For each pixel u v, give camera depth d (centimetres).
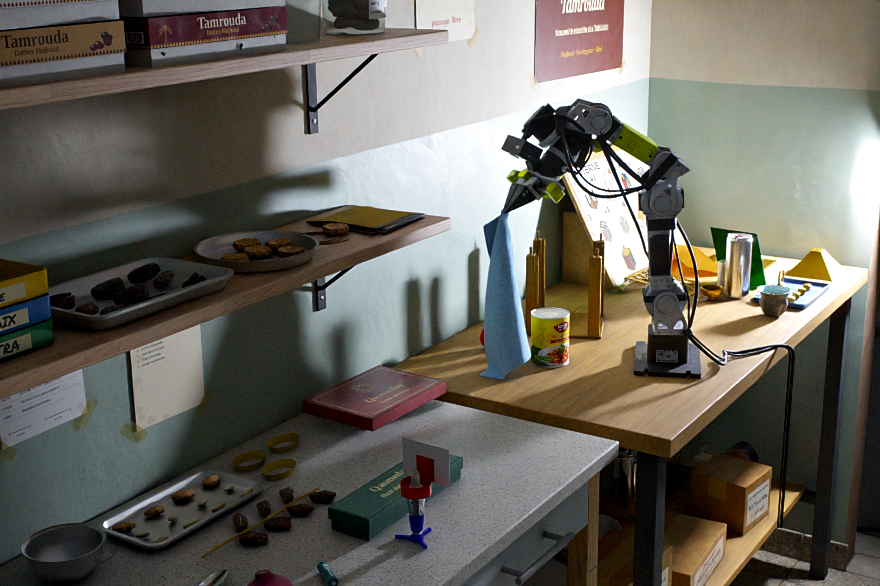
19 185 161.3
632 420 213.1
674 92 324.0
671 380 231.7
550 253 293.4
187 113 185.2
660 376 233.8
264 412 211.2
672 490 321.2
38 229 165.0
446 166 248.6
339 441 206.2
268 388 211.1
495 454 200.1
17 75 133.9
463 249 259.1
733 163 319.9
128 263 175.1
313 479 192.0
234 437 205.4
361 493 178.7
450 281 256.6
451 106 247.0
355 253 189.3
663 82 325.0
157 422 189.1
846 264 310.1
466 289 262.7
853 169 303.2
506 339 229.5
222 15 158.9
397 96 230.6
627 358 243.9
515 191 228.5
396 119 231.4
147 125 178.8
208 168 190.8
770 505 312.5
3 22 131.2
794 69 305.1
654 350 237.5
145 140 178.9
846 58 297.4
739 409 336.7
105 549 171.1
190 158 187.1
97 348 147.7
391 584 160.7
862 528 354.7
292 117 205.9
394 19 226.3
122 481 185.1
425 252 246.8
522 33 266.9
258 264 177.4
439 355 247.3
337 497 185.8
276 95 201.6
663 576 250.4
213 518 177.2
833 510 328.9
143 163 179.2
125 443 184.5
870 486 348.2
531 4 268.3
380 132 227.7
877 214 305.2
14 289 142.0
